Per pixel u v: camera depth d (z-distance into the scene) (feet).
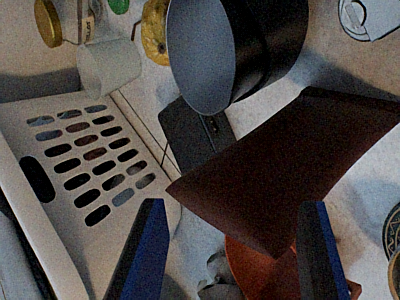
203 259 1.850
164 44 1.132
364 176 0.977
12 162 1.453
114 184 1.751
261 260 1.358
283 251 0.505
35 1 1.605
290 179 0.599
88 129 1.797
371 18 0.610
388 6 0.584
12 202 1.374
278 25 0.808
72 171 1.611
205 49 1.051
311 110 0.797
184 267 2.059
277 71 0.887
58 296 1.270
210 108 0.902
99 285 1.422
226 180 0.614
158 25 1.111
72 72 2.198
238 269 1.325
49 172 1.563
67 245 1.397
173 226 1.843
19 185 1.407
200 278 1.951
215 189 0.605
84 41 1.728
